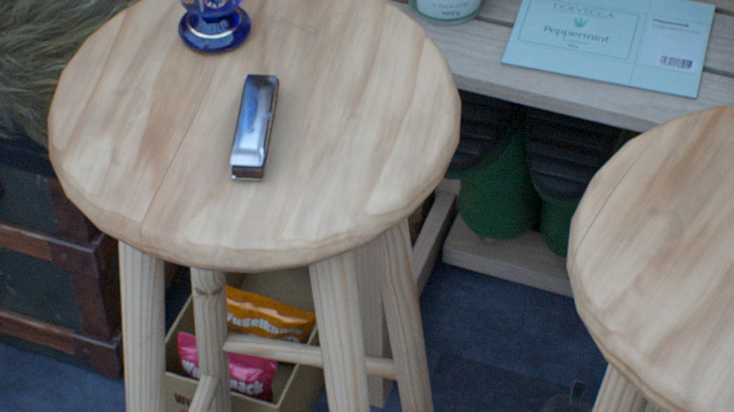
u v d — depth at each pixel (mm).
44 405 1921
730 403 970
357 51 1209
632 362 999
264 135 1116
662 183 1105
